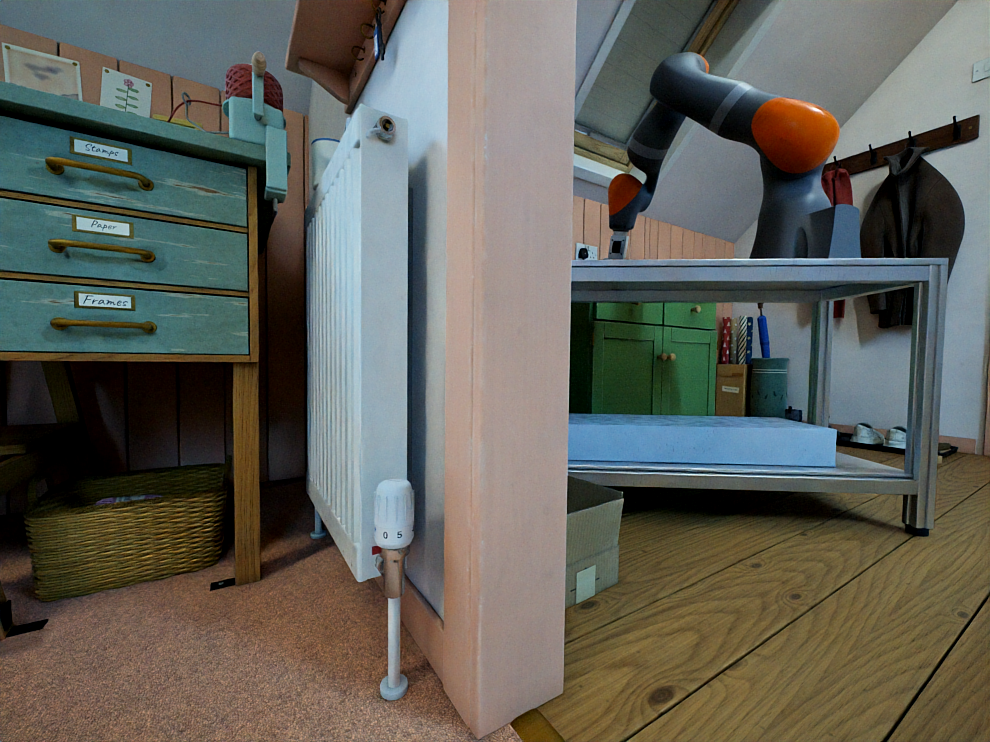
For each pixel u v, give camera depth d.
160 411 1.239
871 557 0.896
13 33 1.052
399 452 0.561
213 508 0.815
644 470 1.073
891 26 1.964
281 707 0.494
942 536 1.010
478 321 0.440
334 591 0.742
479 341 0.439
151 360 0.660
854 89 2.183
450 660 0.502
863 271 0.993
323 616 0.670
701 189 2.356
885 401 2.222
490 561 0.452
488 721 0.459
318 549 0.905
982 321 1.932
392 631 0.512
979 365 1.941
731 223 2.690
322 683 0.532
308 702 0.502
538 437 0.480
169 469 0.967
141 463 1.221
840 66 2.038
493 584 0.455
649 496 1.287
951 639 0.631
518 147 0.449
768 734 0.466
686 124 2.019
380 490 0.497
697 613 0.689
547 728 0.465
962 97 1.976
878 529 1.049
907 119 2.137
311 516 1.094
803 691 0.527
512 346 0.456
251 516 0.762
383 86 0.736
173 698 0.506
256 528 0.767
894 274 0.989
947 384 2.029
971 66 1.951
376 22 0.677
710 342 1.946
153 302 0.659
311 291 0.835
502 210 0.442
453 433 0.488
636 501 1.239
